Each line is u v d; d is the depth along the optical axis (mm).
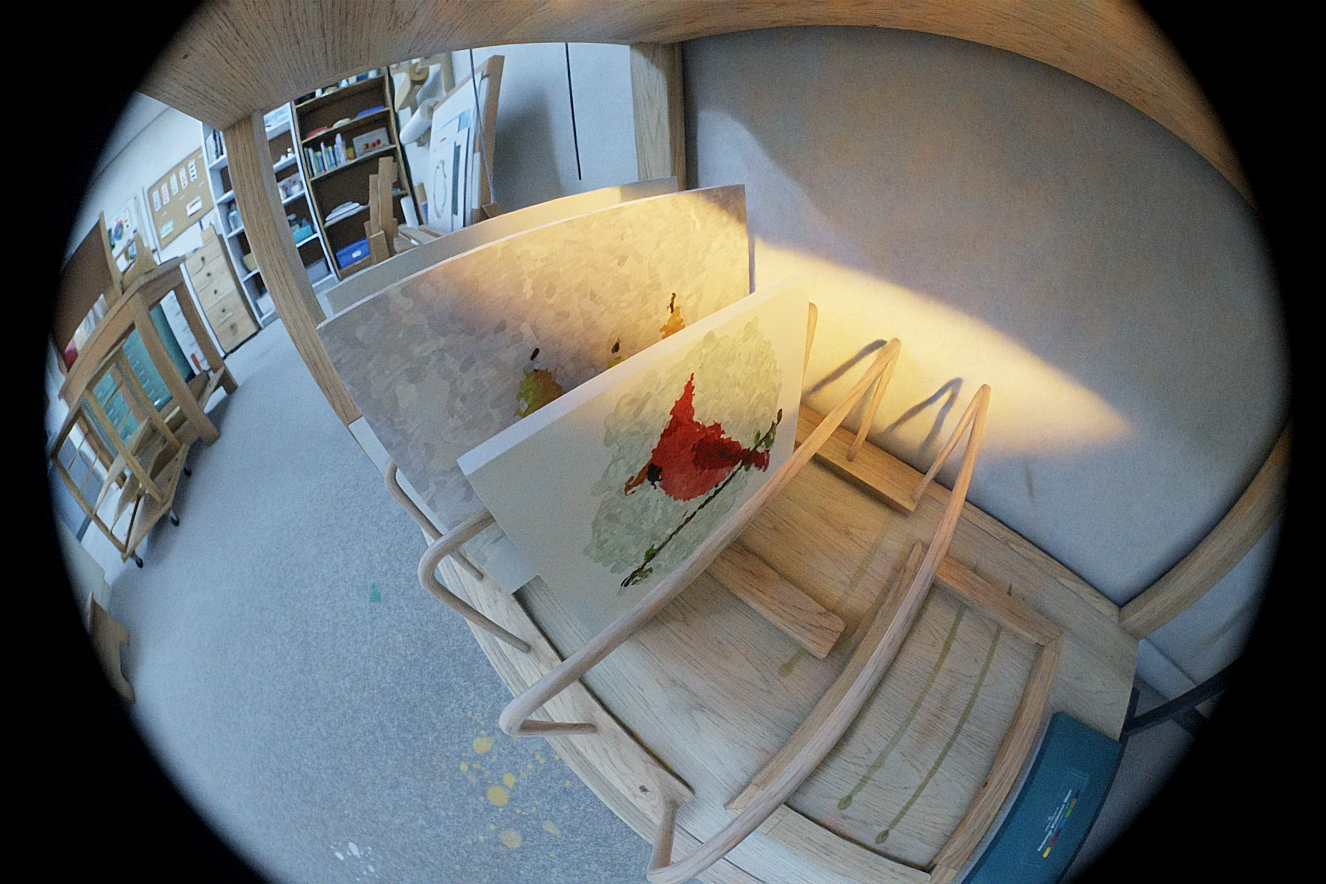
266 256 204
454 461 285
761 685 320
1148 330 164
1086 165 153
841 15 200
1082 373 262
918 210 347
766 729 282
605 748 261
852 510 479
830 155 387
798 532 462
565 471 227
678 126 491
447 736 330
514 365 295
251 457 730
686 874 70
